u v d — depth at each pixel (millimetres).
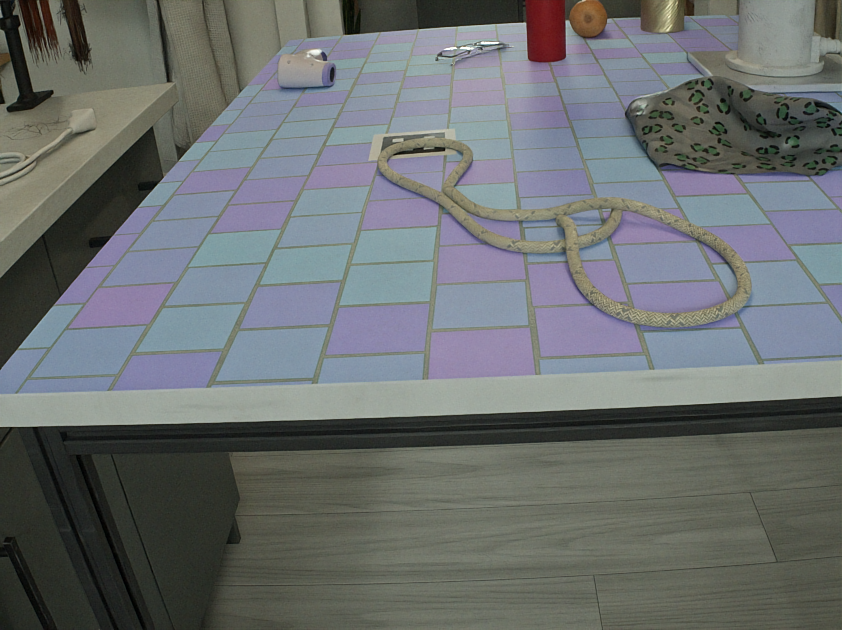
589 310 580
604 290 603
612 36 1329
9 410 556
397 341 566
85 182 972
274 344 576
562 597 1466
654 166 808
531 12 1174
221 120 1079
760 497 1630
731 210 706
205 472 1422
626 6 4603
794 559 1479
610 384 519
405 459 1839
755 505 1612
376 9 4674
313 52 1246
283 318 607
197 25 1971
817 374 507
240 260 699
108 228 1091
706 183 761
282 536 1661
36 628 839
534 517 1649
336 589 1529
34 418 558
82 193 963
